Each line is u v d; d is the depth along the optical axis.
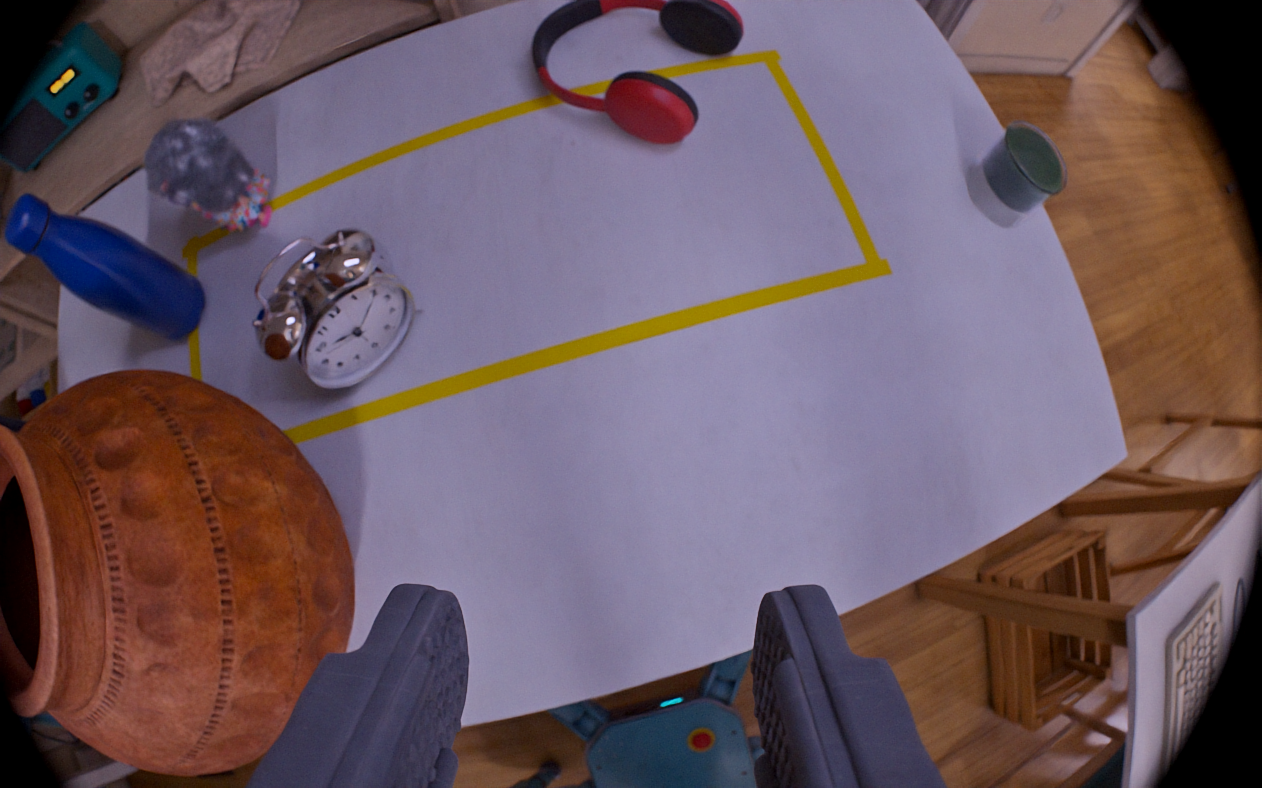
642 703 1.018
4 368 0.866
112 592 0.184
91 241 0.317
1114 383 1.293
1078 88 1.467
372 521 0.466
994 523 0.458
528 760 1.178
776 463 0.470
